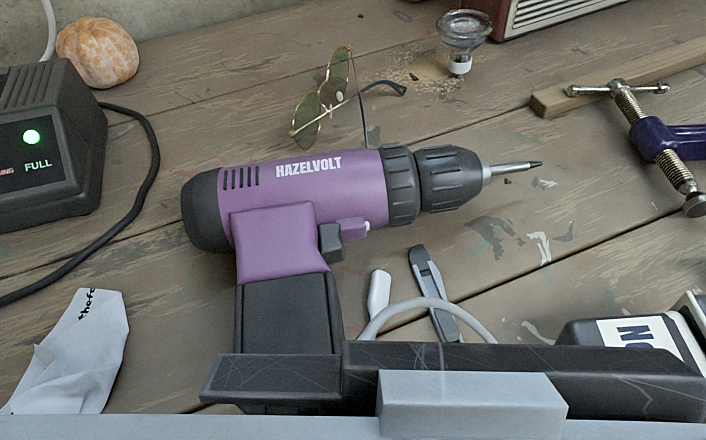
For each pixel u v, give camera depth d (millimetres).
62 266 297
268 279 231
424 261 283
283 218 252
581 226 298
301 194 263
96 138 358
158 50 481
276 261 235
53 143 307
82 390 243
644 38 434
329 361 65
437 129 370
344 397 57
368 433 52
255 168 270
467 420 51
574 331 212
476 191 285
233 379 60
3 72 338
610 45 430
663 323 207
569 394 59
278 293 222
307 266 233
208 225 263
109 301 268
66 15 462
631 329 208
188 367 254
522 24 424
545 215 306
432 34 467
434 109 387
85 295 284
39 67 340
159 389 247
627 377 58
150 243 313
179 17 502
